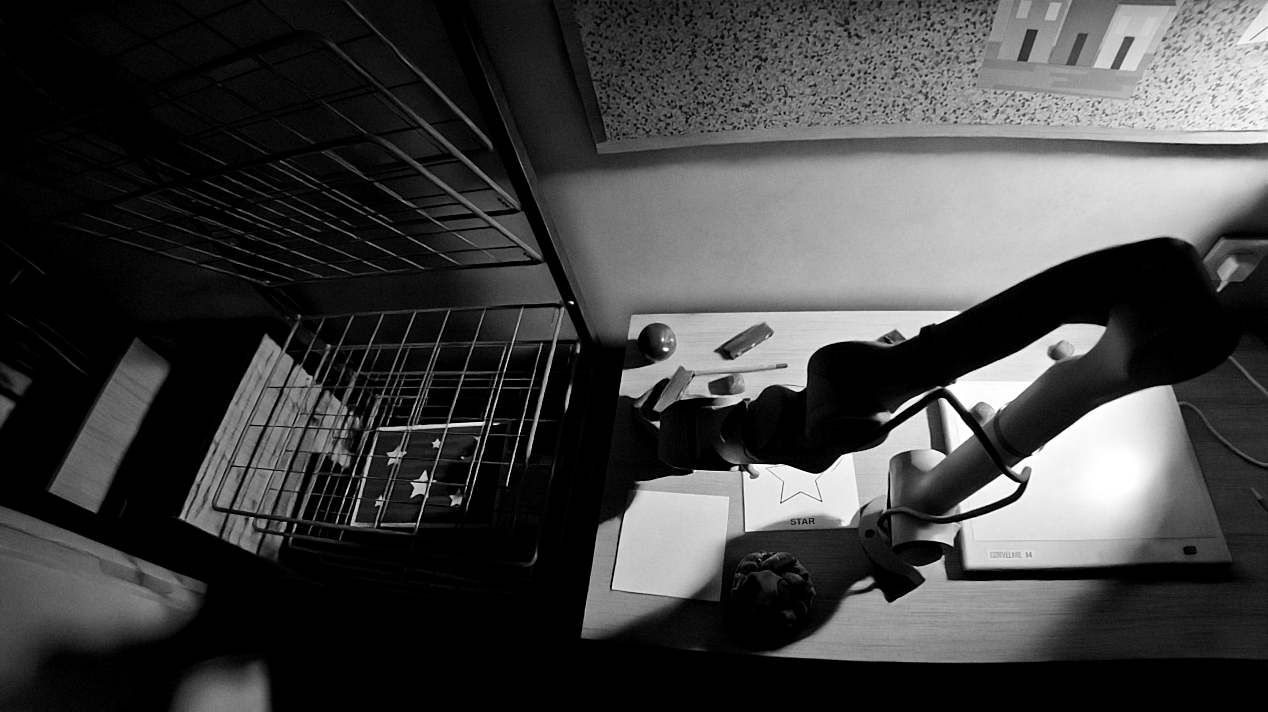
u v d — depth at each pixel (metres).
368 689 1.533
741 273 0.863
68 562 0.833
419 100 0.663
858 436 0.417
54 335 1.187
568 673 1.513
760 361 0.863
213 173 0.499
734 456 0.571
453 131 0.700
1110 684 0.816
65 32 0.585
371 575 1.449
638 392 0.876
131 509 1.117
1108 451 0.657
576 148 0.705
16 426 1.584
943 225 0.724
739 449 0.549
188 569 1.928
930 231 0.737
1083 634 0.573
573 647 1.549
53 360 1.265
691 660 0.777
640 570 0.729
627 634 0.690
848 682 0.884
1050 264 0.744
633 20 0.535
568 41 0.563
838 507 0.720
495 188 0.678
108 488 1.158
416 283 0.980
